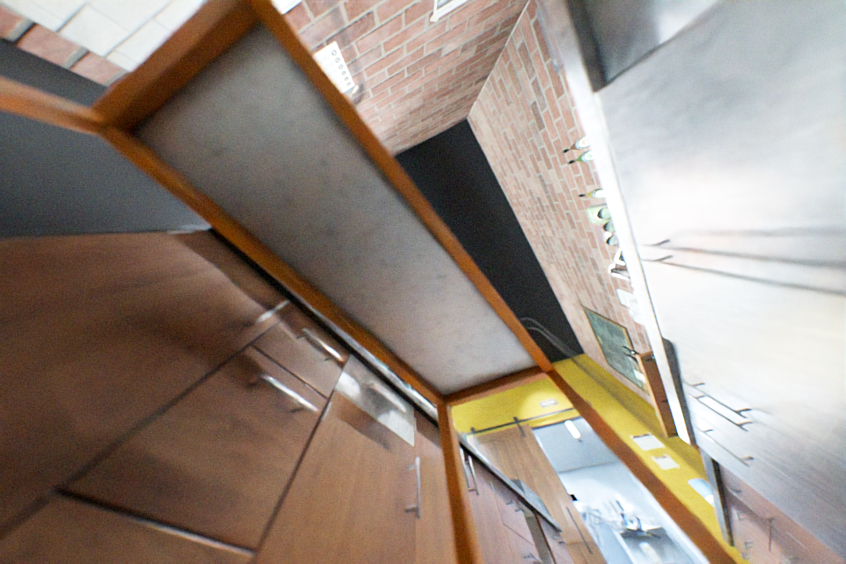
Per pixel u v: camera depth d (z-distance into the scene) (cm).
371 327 53.5
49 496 20.4
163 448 27.6
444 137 217.2
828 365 34.0
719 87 26.3
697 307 47.8
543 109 126.6
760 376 45.0
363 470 49.7
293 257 45.2
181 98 33.5
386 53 91.1
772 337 38.5
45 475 20.7
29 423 21.5
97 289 31.2
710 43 24.9
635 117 35.7
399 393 81.7
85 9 45.3
